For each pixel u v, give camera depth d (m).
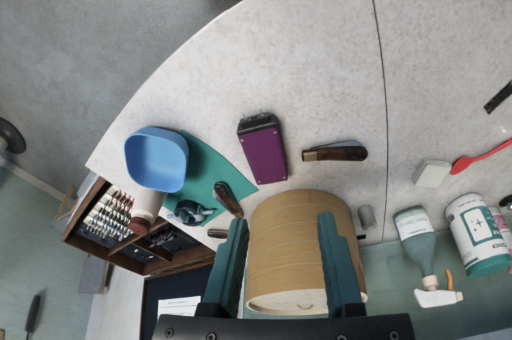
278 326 0.072
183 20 0.511
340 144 0.253
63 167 1.168
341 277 0.093
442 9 0.076
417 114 0.189
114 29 0.476
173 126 0.238
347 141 0.246
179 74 0.172
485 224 0.258
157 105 0.205
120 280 1.368
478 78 0.116
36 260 1.192
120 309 1.211
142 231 0.299
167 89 0.187
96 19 0.413
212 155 0.291
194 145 0.271
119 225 0.577
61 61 0.516
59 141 0.948
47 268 1.279
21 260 1.070
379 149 0.256
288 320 0.073
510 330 0.262
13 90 0.525
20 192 1.066
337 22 0.117
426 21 0.091
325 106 0.209
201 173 0.326
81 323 1.492
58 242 1.396
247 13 0.117
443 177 0.260
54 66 0.522
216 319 0.079
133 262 0.911
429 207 0.359
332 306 0.090
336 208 0.348
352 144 0.250
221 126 0.244
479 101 0.139
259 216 0.392
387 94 0.177
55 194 1.371
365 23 0.112
